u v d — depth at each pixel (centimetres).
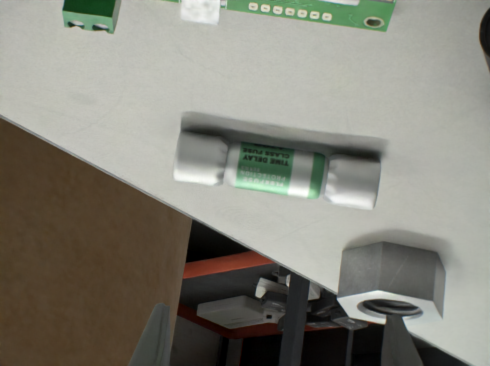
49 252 83.2
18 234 81.7
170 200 34.9
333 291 40.4
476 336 42.4
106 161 32.9
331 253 36.9
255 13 23.9
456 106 26.8
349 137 29.2
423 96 26.7
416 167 30.2
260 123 29.2
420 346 350.9
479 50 24.5
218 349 304.4
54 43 27.1
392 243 35.2
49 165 84.6
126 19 25.6
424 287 34.8
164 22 25.4
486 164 29.4
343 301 36.0
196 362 300.2
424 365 349.0
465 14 23.3
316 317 272.0
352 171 29.3
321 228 35.1
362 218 33.9
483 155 28.9
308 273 39.0
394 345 22.4
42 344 81.4
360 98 27.2
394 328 22.8
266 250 37.6
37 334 81.3
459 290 38.2
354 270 35.7
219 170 29.5
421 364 21.9
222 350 304.2
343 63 25.8
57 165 85.1
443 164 29.7
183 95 28.5
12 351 79.6
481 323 40.9
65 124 31.1
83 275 85.3
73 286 84.3
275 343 305.7
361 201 29.5
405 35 24.4
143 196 92.3
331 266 38.0
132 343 90.0
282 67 26.4
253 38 25.5
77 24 23.5
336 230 35.0
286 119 28.8
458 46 24.5
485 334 42.0
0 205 81.4
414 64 25.4
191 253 303.9
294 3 23.3
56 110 30.4
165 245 95.9
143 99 29.0
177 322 297.6
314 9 23.4
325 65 26.1
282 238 36.3
